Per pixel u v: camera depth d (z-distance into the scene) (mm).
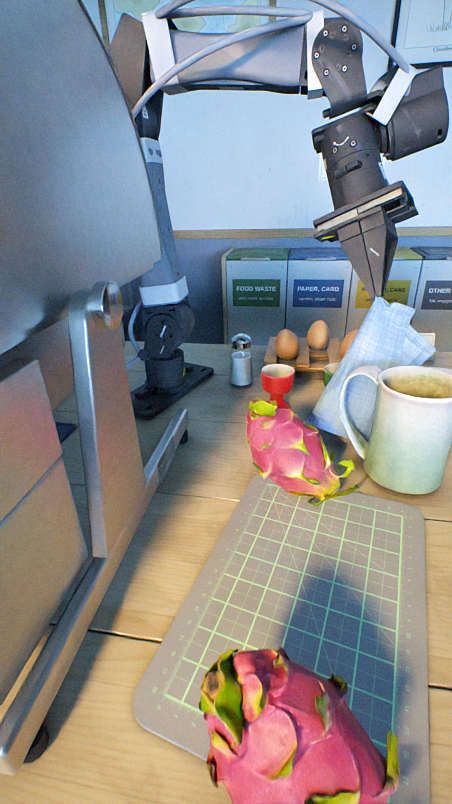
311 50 421
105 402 302
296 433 404
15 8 218
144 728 254
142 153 396
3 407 216
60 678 261
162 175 539
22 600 240
